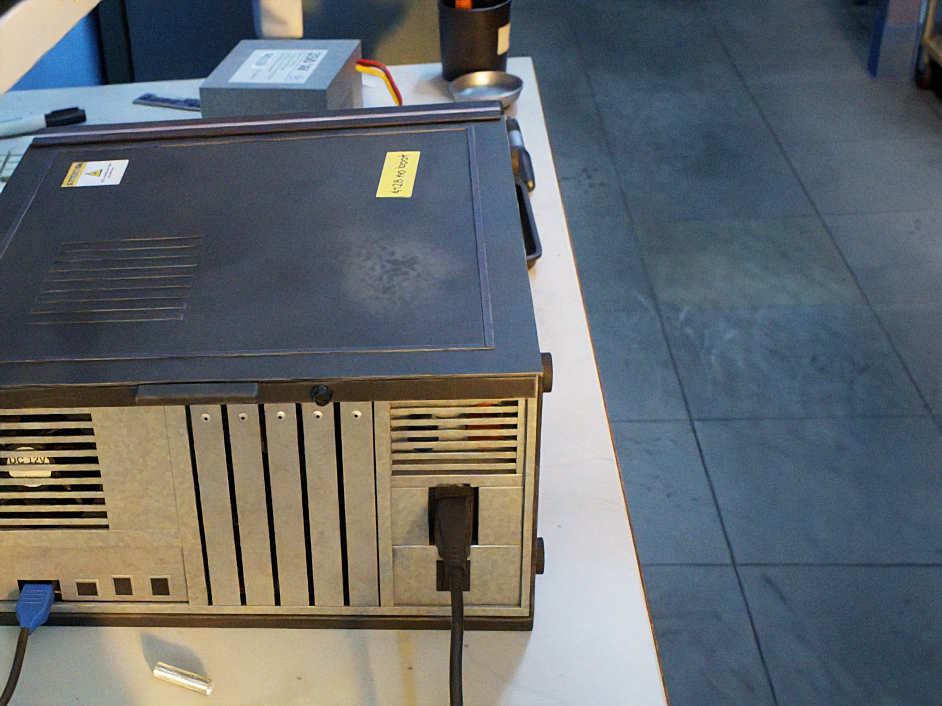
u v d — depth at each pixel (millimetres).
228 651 841
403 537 805
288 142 1038
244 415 771
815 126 3419
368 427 765
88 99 1708
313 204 940
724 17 4158
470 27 1551
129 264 895
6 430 820
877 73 3598
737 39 3989
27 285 889
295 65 1452
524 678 792
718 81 3739
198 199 970
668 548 2161
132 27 2376
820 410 2418
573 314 1129
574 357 1073
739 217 3062
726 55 3893
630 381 2567
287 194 959
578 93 3789
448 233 878
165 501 813
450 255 853
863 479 2244
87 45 2331
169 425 784
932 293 2697
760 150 3340
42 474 820
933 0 3446
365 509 794
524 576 802
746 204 3111
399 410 759
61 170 1046
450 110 1043
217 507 810
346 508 796
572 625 824
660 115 3593
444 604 826
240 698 807
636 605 832
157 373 776
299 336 792
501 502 781
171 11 2350
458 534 764
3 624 885
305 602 838
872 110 3458
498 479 773
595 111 3669
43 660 855
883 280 2761
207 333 808
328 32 2329
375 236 888
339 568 820
